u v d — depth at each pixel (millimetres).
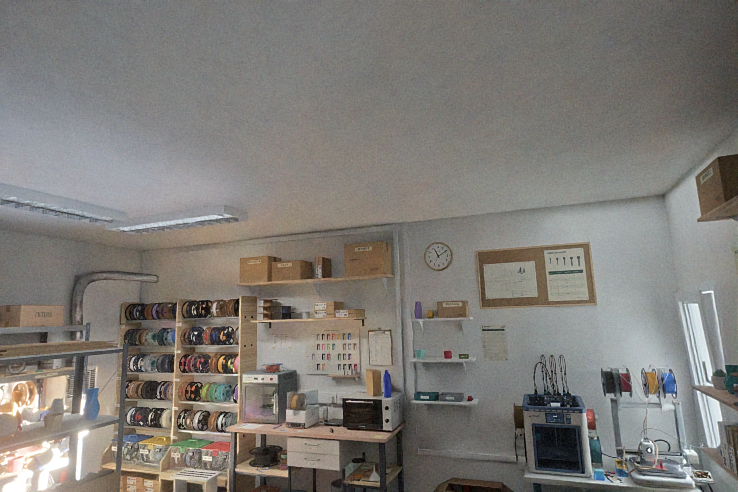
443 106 1833
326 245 4368
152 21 1259
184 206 3283
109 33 1305
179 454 4237
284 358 4356
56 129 1930
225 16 1248
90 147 2137
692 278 2940
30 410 3416
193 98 1701
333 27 1311
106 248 4791
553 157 2489
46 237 4209
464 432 3661
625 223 3455
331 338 4193
